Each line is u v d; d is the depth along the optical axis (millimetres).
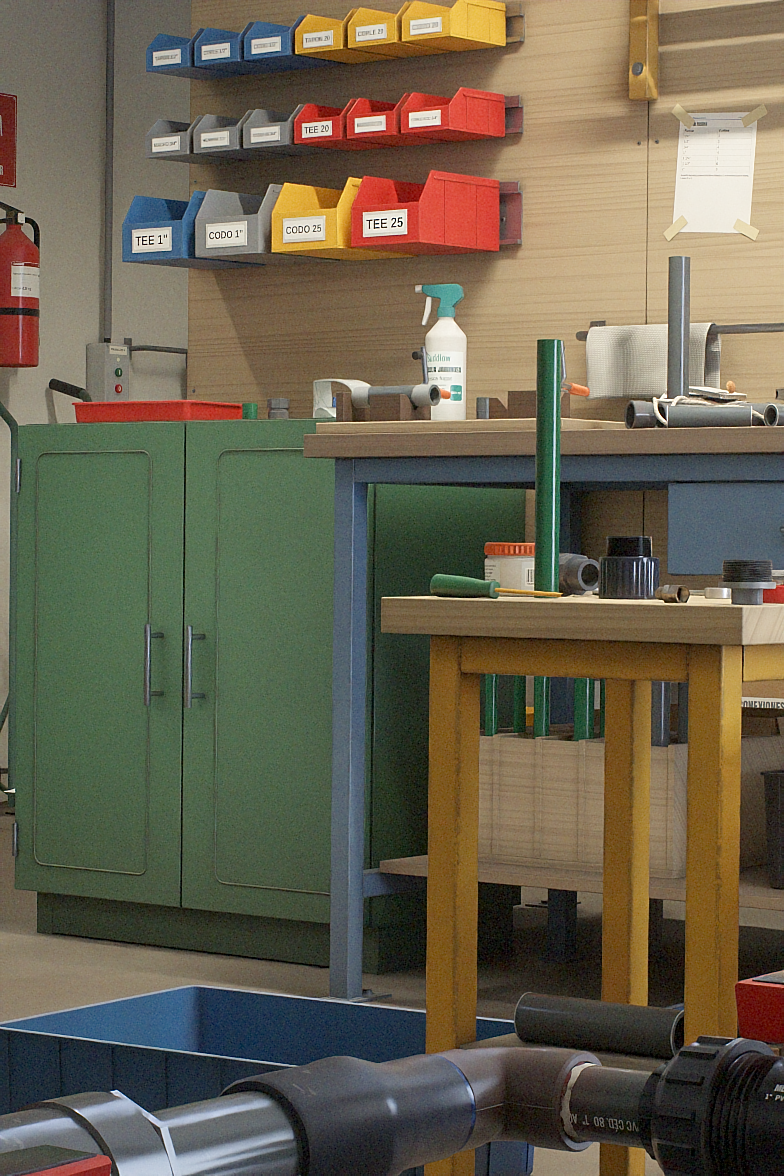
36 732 5246
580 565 3075
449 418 5067
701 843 2747
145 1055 3157
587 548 5080
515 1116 1298
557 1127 1287
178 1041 3564
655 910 5012
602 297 5058
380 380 5351
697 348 4839
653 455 4199
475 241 5112
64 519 5200
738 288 4895
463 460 4401
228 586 4971
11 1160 847
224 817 4980
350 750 4537
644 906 3198
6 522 7890
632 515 5024
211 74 5494
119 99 8214
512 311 5172
